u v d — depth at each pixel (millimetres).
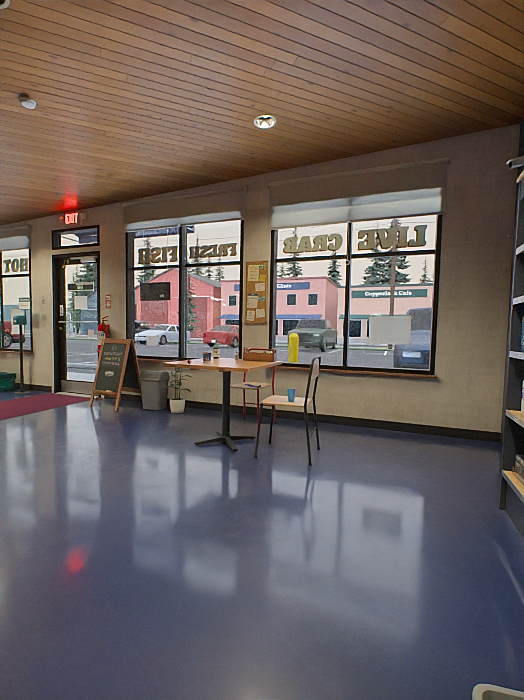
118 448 2981
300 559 1569
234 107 2882
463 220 3368
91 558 1547
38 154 3560
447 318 3460
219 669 1051
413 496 2202
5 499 2061
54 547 1620
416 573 1492
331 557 1587
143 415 4144
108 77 2529
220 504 2052
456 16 2089
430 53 2361
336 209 3771
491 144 3256
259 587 1392
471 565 1551
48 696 965
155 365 4757
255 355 3324
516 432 2008
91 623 1206
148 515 1915
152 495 2147
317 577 1455
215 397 4447
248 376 4267
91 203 4864
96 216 4994
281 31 2172
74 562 1519
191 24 2113
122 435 3347
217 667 1057
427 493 2248
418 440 3374
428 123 3146
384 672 1052
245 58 2377
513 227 3227
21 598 1311
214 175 4086
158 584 1397
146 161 3737
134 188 4402
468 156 3326
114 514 1918
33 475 2403
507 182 3226
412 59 2410
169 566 1505
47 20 2070
